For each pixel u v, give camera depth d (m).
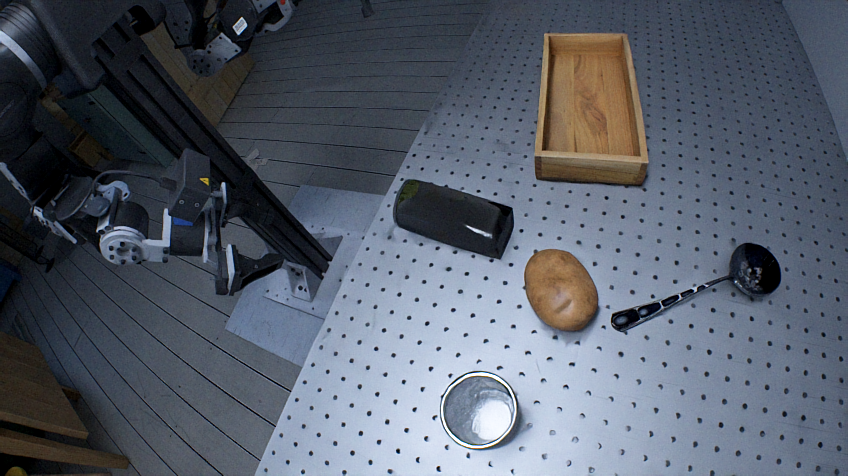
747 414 0.302
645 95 0.552
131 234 0.348
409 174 0.598
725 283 0.377
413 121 1.778
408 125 1.772
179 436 1.268
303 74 2.357
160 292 1.706
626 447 0.330
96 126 2.133
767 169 0.425
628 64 0.526
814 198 0.381
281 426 0.443
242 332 0.852
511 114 0.606
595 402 0.363
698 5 0.643
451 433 0.305
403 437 0.401
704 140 0.479
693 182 0.453
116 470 1.249
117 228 0.339
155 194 2.201
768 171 0.423
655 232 0.436
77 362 1.657
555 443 0.355
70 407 1.104
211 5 2.196
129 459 1.263
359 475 0.389
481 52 0.720
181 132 0.486
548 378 0.391
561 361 0.396
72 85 0.326
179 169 0.363
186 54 0.542
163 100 0.440
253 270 0.426
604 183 0.493
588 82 0.584
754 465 0.275
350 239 0.887
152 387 1.422
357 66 2.201
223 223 0.480
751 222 0.399
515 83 0.644
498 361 0.417
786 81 0.485
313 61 2.416
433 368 0.445
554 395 0.380
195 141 0.503
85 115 2.030
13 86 0.252
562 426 0.361
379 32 2.370
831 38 0.410
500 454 0.365
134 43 0.378
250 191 0.621
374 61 2.176
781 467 0.262
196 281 1.662
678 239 0.422
